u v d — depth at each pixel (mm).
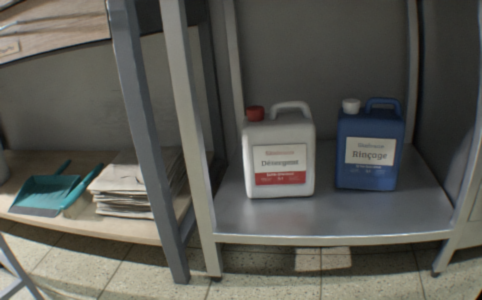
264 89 1189
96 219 910
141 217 899
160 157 689
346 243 685
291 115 828
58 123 1464
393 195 797
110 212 910
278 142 780
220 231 753
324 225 728
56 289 808
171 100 1287
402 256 810
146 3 616
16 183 1173
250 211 818
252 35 1108
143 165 672
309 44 1080
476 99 580
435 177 868
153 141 656
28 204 1001
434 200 738
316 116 1193
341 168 830
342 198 822
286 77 1152
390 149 754
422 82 965
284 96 1185
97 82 1319
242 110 1170
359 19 998
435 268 678
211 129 1228
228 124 1283
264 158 798
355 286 747
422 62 941
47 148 1554
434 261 697
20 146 1601
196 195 706
